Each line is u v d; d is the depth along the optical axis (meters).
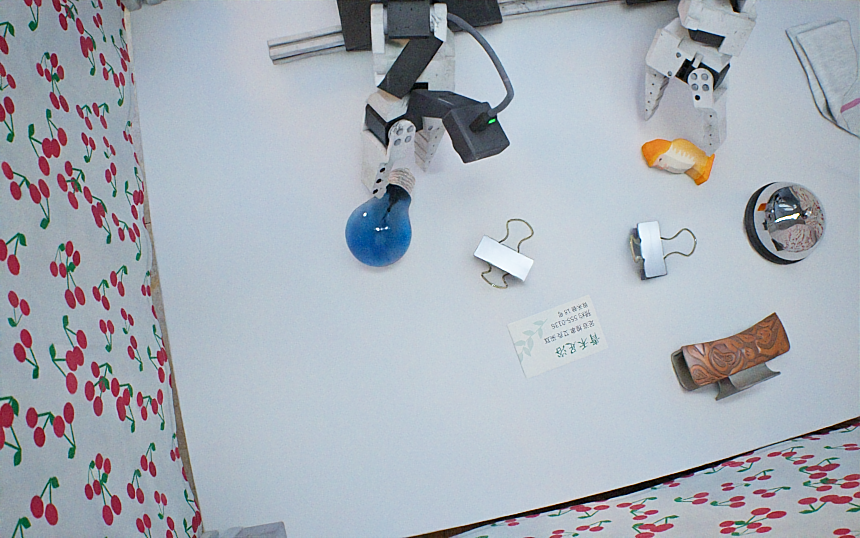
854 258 0.586
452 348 0.576
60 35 0.455
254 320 0.579
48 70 0.440
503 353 0.575
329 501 0.559
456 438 0.566
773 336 0.540
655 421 0.568
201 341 0.576
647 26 0.614
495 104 0.603
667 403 0.570
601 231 0.589
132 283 0.542
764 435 0.566
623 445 0.565
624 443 0.565
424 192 0.593
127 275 0.532
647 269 0.553
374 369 0.573
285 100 0.604
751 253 0.587
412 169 0.595
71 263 0.434
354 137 0.599
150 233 1.410
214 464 0.563
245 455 0.564
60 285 0.413
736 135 0.601
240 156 0.597
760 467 0.515
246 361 0.574
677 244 0.587
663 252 0.555
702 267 0.585
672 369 0.573
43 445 0.348
